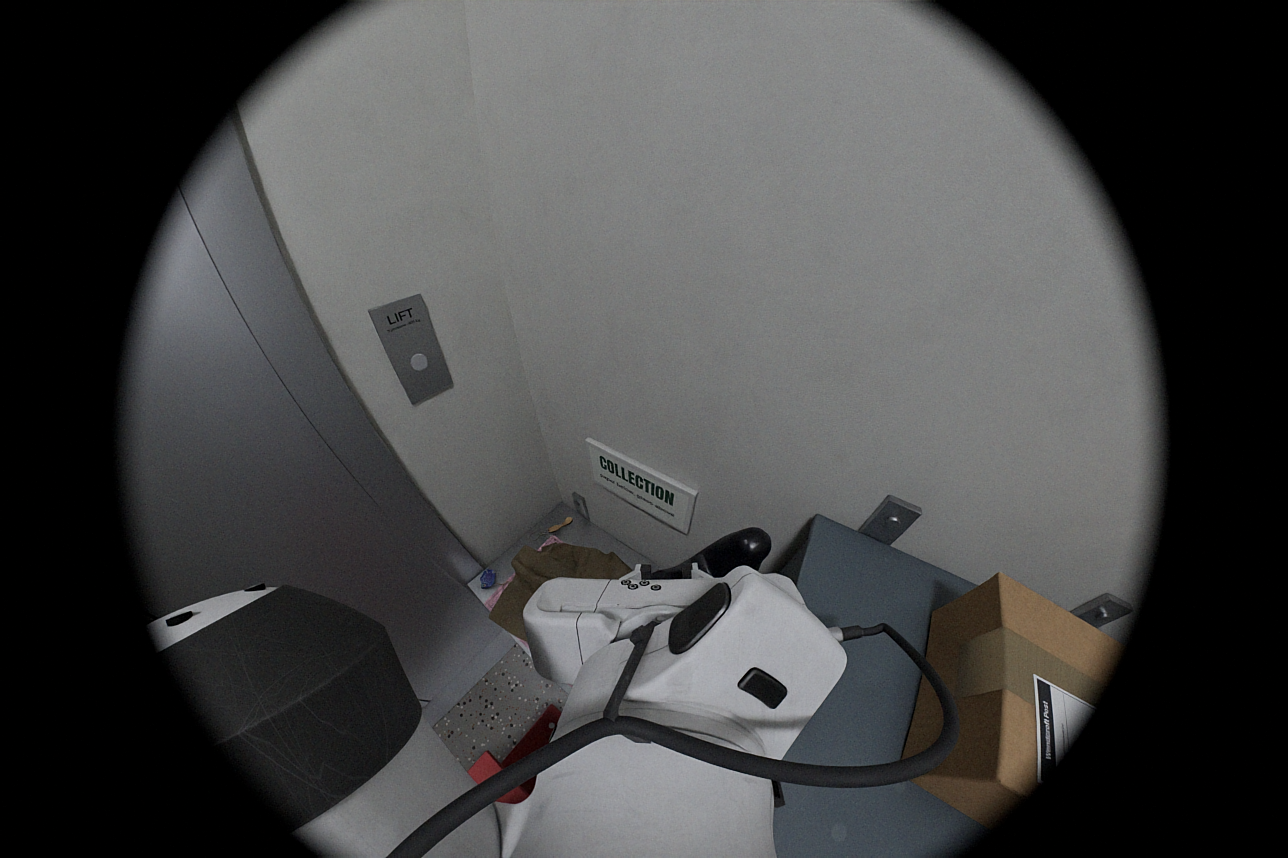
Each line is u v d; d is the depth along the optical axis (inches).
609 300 13.36
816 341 8.91
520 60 7.71
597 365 16.53
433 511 18.76
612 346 14.98
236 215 5.04
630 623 5.93
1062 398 4.48
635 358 14.49
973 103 2.85
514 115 9.69
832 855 3.20
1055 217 2.97
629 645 4.11
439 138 10.01
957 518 8.22
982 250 4.52
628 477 20.21
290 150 5.58
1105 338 3.16
